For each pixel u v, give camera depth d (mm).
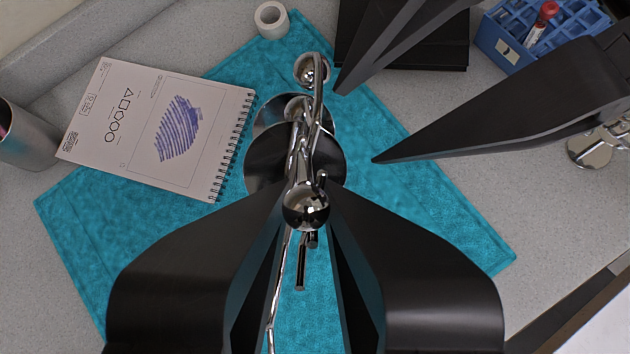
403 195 491
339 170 180
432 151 146
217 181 515
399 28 157
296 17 571
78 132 569
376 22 155
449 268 78
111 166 546
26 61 550
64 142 568
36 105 603
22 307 530
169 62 588
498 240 463
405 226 99
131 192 543
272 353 182
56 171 572
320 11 573
